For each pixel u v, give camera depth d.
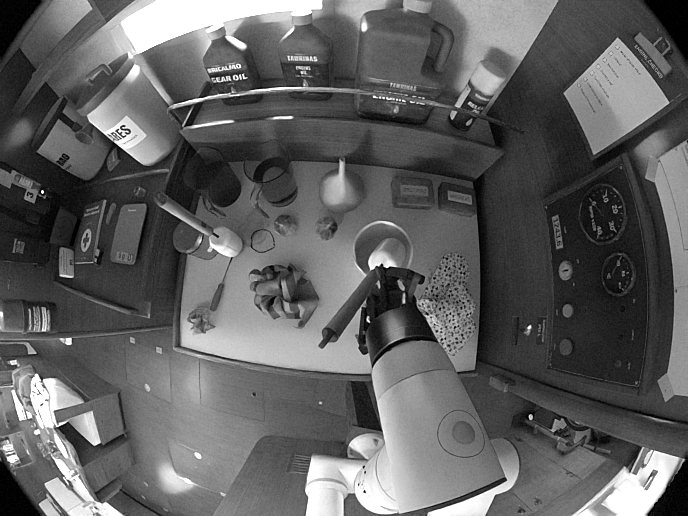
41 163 0.282
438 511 0.146
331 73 0.402
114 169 0.497
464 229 0.576
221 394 1.245
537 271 0.371
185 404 1.210
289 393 1.268
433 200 0.553
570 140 0.253
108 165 0.481
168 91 0.473
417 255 0.559
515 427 1.197
